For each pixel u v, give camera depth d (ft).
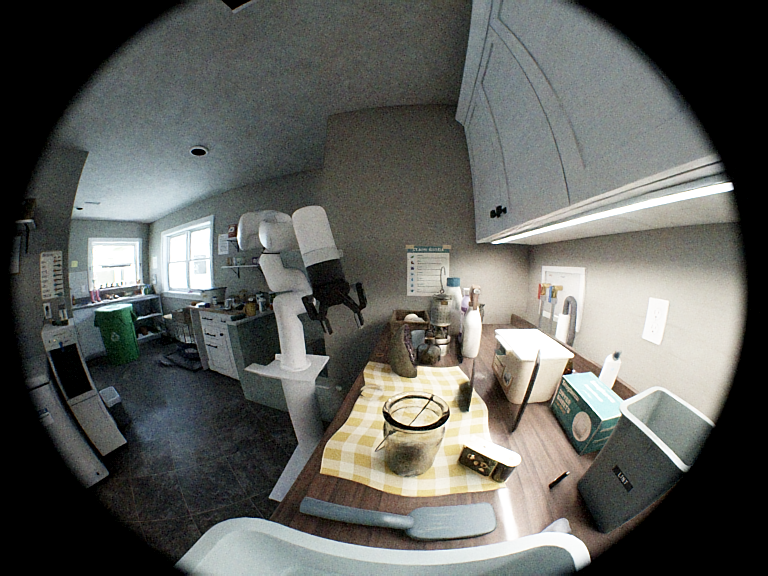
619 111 0.267
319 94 2.776
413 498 0.605
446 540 0.334
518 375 1.223
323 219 1.365
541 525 0.250
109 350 4.345
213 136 3.338
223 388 5.588
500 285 3.361
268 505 1.914
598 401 0.676
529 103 0.917
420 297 3.643
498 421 1.098
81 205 2.634
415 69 2.147
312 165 6.083
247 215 1.882
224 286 7.639
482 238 2.790
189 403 4.296
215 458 2.684
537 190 1.256
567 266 2.122
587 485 0.309
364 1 0.692
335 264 1.386
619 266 1.211
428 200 3.420
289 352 2.362
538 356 0.973
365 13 0.930
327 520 0.464
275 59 1.631
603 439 0.517
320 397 4.684
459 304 2.908
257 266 6.687
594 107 0.401
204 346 6.686
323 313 1.464
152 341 7.994
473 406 1.311
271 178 6.699
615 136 0.378
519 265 3.255
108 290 6.077
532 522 0.291
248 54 1.335
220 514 1.305
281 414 4.847
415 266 3.593
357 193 3.624
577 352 1.531
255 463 2.919
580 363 1.433
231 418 4.230
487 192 2.448
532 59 0.568
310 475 0.734
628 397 0.703
